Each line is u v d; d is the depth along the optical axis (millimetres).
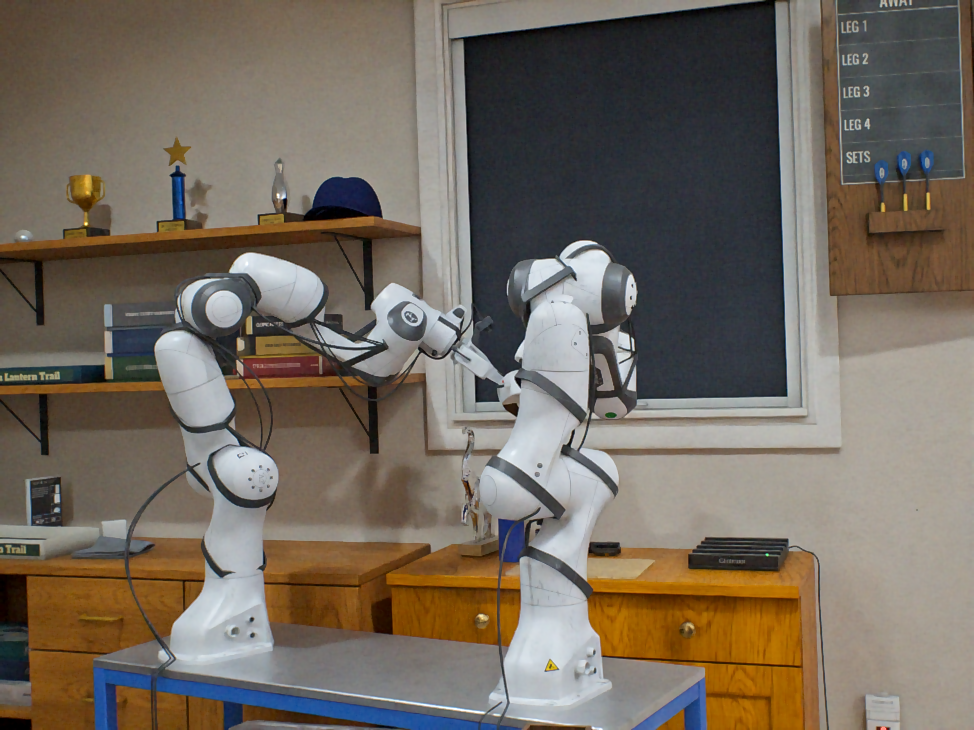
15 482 3423
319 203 2838
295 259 3128
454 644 2322
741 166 2789
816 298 2701
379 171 3048
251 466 2266
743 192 2788
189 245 3065
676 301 2842
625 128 2874
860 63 2539
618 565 2587
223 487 2280
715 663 2402
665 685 1995
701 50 2814
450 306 2982
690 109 2824
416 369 3024
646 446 2823
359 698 1996
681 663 2423
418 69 2991
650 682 2016
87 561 2895
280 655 2281
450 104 2988
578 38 2908
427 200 2990
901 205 2530
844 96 2545
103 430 3325
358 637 2406
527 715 1856
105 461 3325
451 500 3000
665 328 2851
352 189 2829
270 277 2333
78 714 2842
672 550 2778
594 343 2219
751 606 2376
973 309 2606
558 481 1966
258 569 2354
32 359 3398
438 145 2985
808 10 2696
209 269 3210
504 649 2270
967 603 2619
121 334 3014
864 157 2540
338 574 2620
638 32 2861
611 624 2467
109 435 3319
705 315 2820
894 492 2664
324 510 3112
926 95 2520
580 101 2909
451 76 3001
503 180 2974
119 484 3311
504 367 2981
